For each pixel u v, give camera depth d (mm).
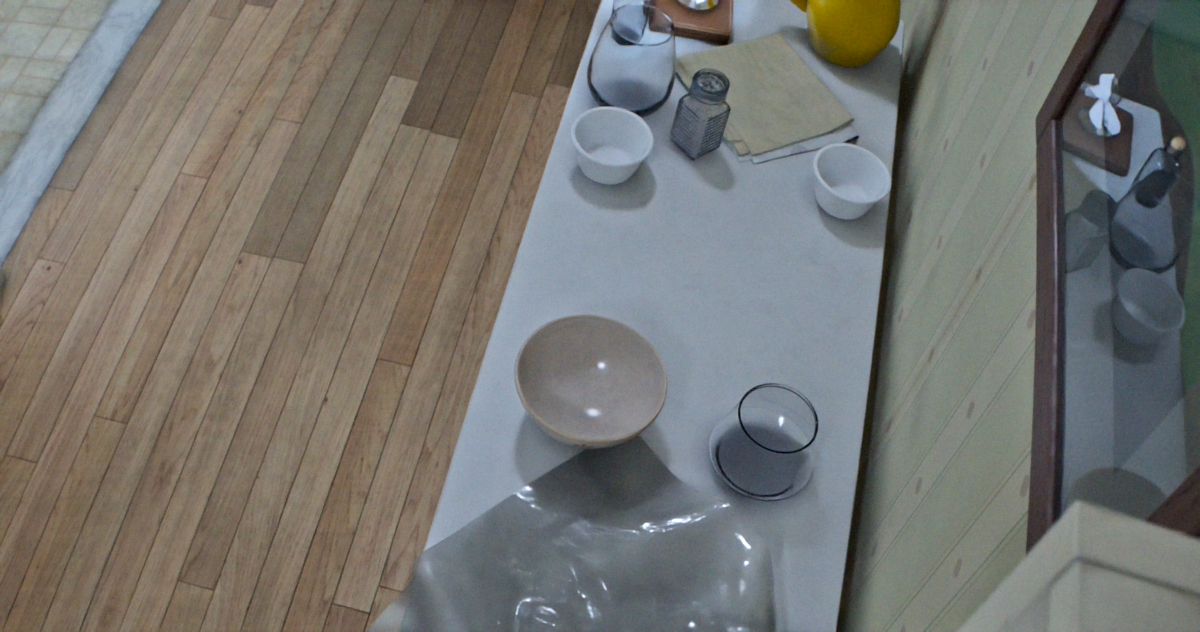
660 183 1290
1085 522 305
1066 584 304
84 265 2140
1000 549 783
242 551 1960
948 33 1262
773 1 1432
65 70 2325
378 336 2138
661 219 1271
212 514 1979
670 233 1265
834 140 1342
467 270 2211
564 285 1225
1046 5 905
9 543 1924
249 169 2258
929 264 1148
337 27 2428
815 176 1275
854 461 1181
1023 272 854
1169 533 307
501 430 1154
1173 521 494
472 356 2141
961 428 931
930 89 1303
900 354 1189
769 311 1239
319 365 2104
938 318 1072
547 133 2360
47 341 2073
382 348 2129
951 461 938
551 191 1271
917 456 1042
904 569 1001
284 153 2280
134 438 2017
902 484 1071
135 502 1973
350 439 2056
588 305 1218
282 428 2051
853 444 1189
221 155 2266
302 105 2332
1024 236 867
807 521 1151
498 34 2459
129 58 2349
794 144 1331
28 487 1964
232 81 2343
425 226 2240
